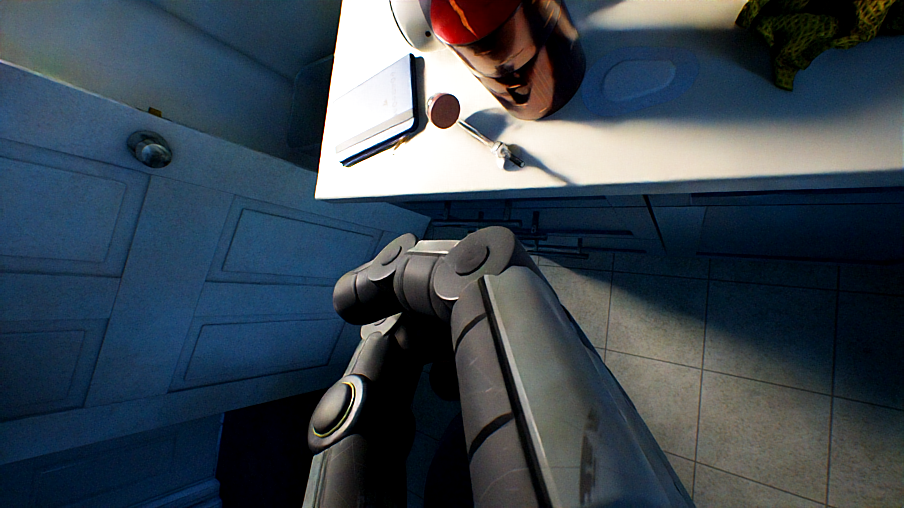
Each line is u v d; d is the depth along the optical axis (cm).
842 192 30.5
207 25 102.0
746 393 83.9
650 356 95.8
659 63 26.5
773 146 22.4
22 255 63.5
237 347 104.2
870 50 20.4
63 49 82.9
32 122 57.5
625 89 27.7
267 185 89.6
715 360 87.8
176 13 98.3
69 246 67.6
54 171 61.9
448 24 23.6
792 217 42.6
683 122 25.4
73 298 71.2
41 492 161.9
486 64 24.6
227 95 112.2
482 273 7.6
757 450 81.7
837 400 75.4
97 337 77.9
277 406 192.0
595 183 28.6
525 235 52.9
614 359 100.7
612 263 103.9
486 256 7.9
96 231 69.5
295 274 107.9
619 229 63.7
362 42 48.2
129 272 76.2
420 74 41.1
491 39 22.2
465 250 8.6
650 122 26.6
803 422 77.9
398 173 41.3
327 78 116.6
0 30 75.3
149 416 93.5
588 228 66.5
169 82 99.8
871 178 20.6
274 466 187.4
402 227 133.3
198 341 94.7
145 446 192.7
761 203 36.0
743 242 62.0
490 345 5.8
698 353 89.9
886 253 56.8
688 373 90.6
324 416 11.7
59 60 82.5
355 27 49.5
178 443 205.2
